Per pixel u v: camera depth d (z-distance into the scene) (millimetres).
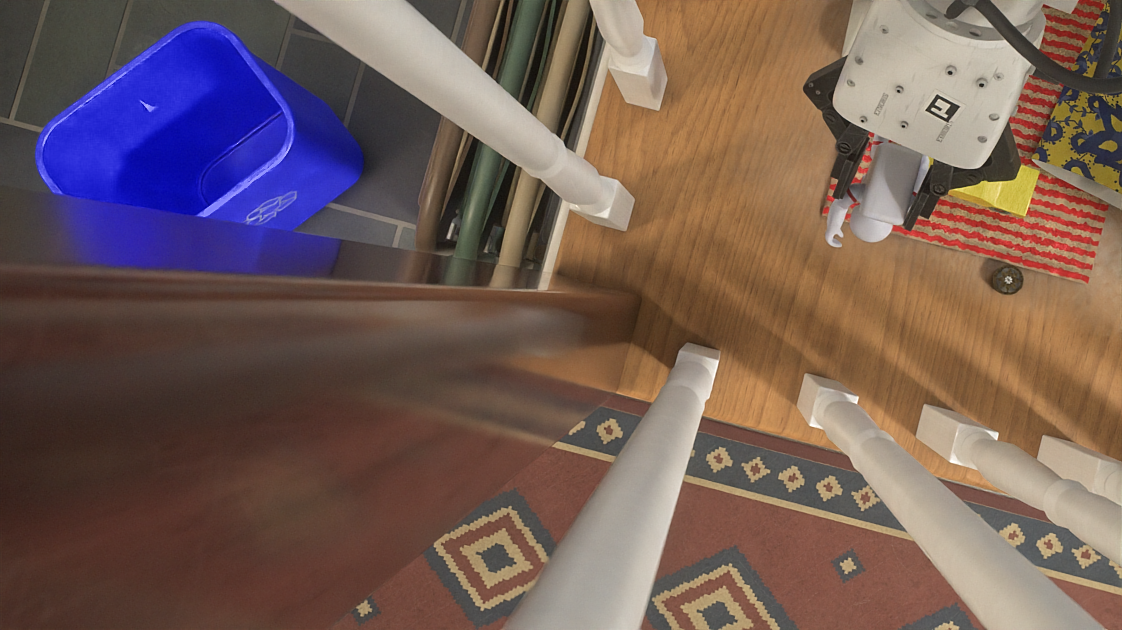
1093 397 842
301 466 189
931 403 841
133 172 1613
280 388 171
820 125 852
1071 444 800
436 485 299
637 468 255
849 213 844
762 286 845
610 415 1776
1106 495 694
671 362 842
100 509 127
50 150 1433
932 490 359
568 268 845
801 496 1771
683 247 846
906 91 546
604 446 1773
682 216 848
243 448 163
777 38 855
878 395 841
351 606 245
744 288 845
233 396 154
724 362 842
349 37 251
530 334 384
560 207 880
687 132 851
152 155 1645
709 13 856
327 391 192
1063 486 509
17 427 107
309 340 178
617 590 160
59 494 117
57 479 116
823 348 843
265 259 193
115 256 133
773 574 1764
